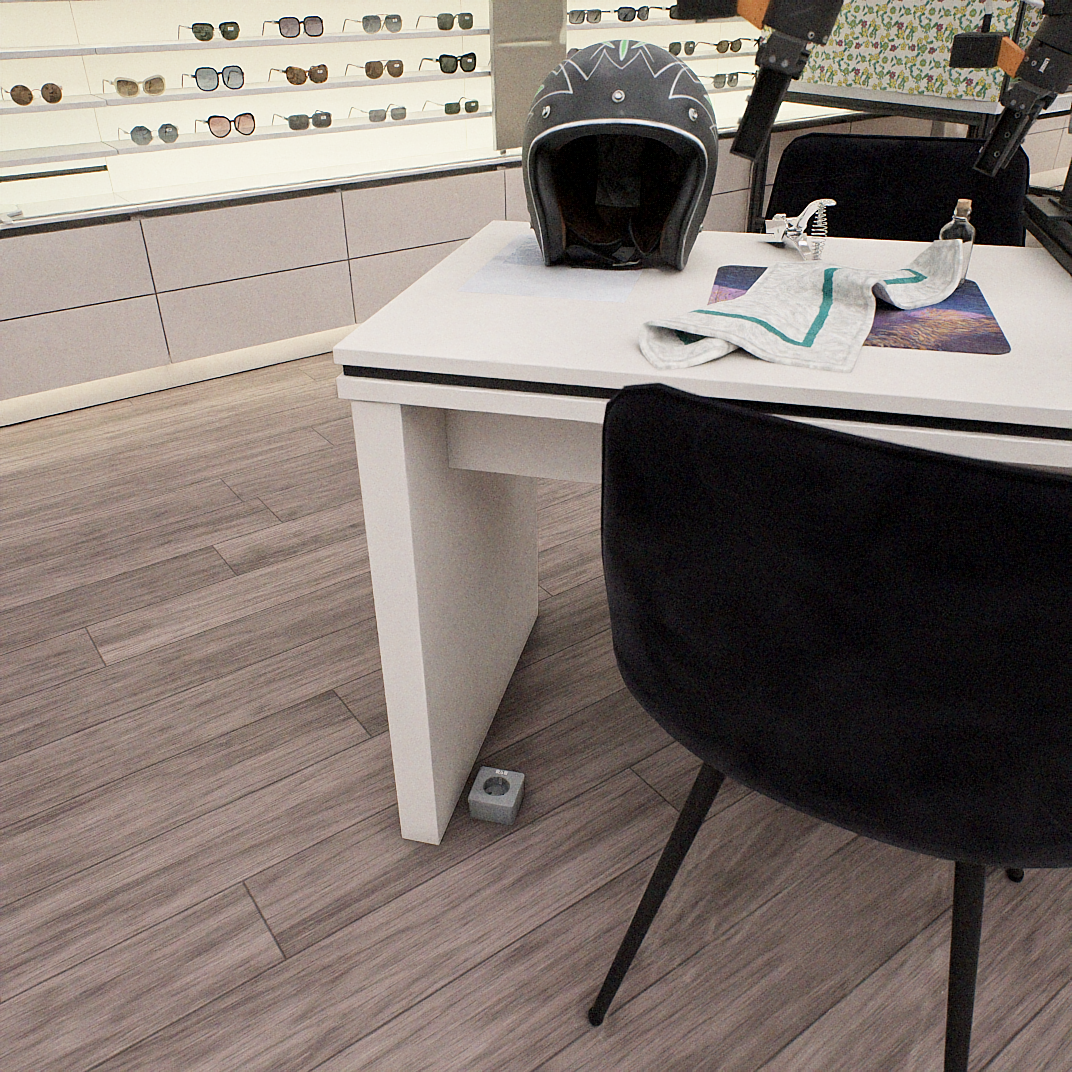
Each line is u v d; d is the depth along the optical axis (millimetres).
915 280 1145
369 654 1762
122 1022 1150
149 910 1286
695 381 920
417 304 1124
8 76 2466
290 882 1324
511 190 3223
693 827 1037
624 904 1289
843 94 3312
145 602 1912
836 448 589
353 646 1783
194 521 2191
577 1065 1100
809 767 774
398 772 1318
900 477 571
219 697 1661
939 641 622
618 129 1101
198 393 2851
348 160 3088
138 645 1790
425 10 3031
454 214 3134
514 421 1150
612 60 1092
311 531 2148
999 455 884
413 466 1082
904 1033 1130
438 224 3115
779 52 711
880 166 1592
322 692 1670
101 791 1473
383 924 1264
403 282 3128
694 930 1253
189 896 1305
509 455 1176
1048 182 5306
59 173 2660
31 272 2477
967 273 1219
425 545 1156
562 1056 1110
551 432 1145
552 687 1677
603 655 1754
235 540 2117
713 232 1416
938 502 565
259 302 2870
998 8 2808
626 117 1073
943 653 627
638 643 827
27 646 1790
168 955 1227
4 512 2234
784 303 1031
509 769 1507
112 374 2705
